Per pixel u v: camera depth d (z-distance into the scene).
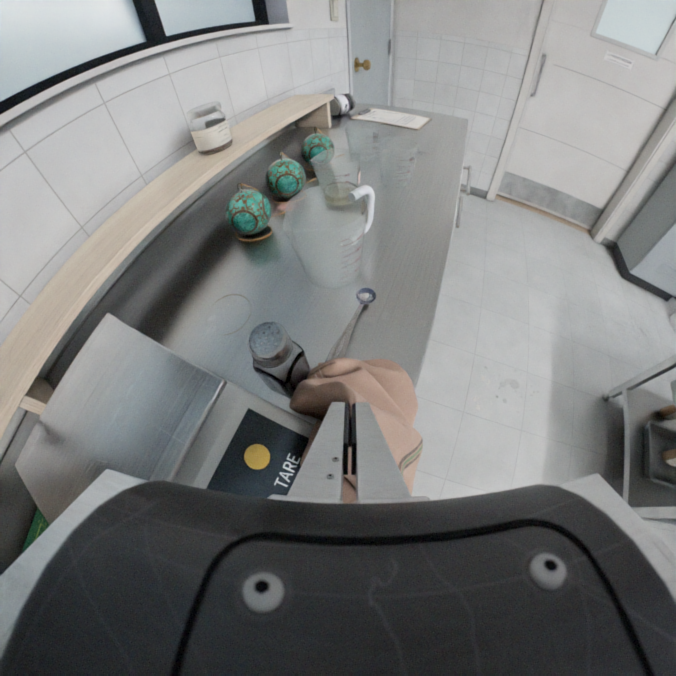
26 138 0.188
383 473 0.084
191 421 0.193
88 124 0.258
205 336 0.328
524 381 1.100
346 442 0.103
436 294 0.338
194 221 0.472
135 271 0.413
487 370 1.150
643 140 0.931
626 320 1.205
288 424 0.229
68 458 0.173
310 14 0.541
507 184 1.789
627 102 0.838
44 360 0.222
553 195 1.642
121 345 0.237
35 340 0.224
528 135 1.397
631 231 1.286
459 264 1.504
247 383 0.291
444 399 1.101
